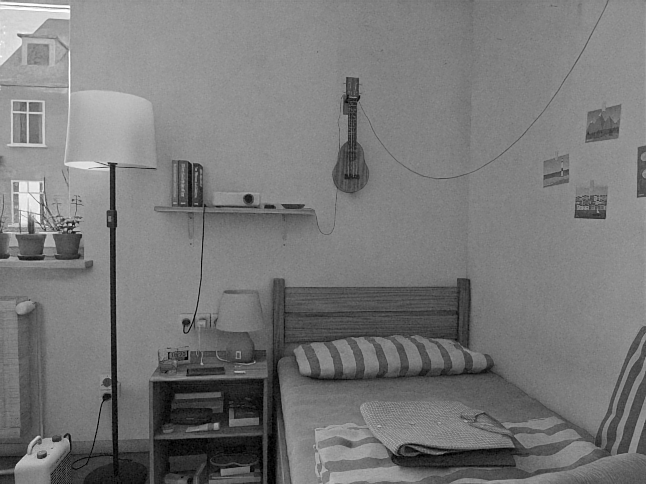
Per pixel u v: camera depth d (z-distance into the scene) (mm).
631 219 1268
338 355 1786
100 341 2060
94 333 2054
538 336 1693
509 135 1906
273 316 2100
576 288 1491
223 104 2084
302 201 2159
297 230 2163
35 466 1538
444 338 2240
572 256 1512
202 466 1860
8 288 1991
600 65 1387
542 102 1680
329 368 1733
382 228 2222
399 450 910
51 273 2014
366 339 1980
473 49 2232
